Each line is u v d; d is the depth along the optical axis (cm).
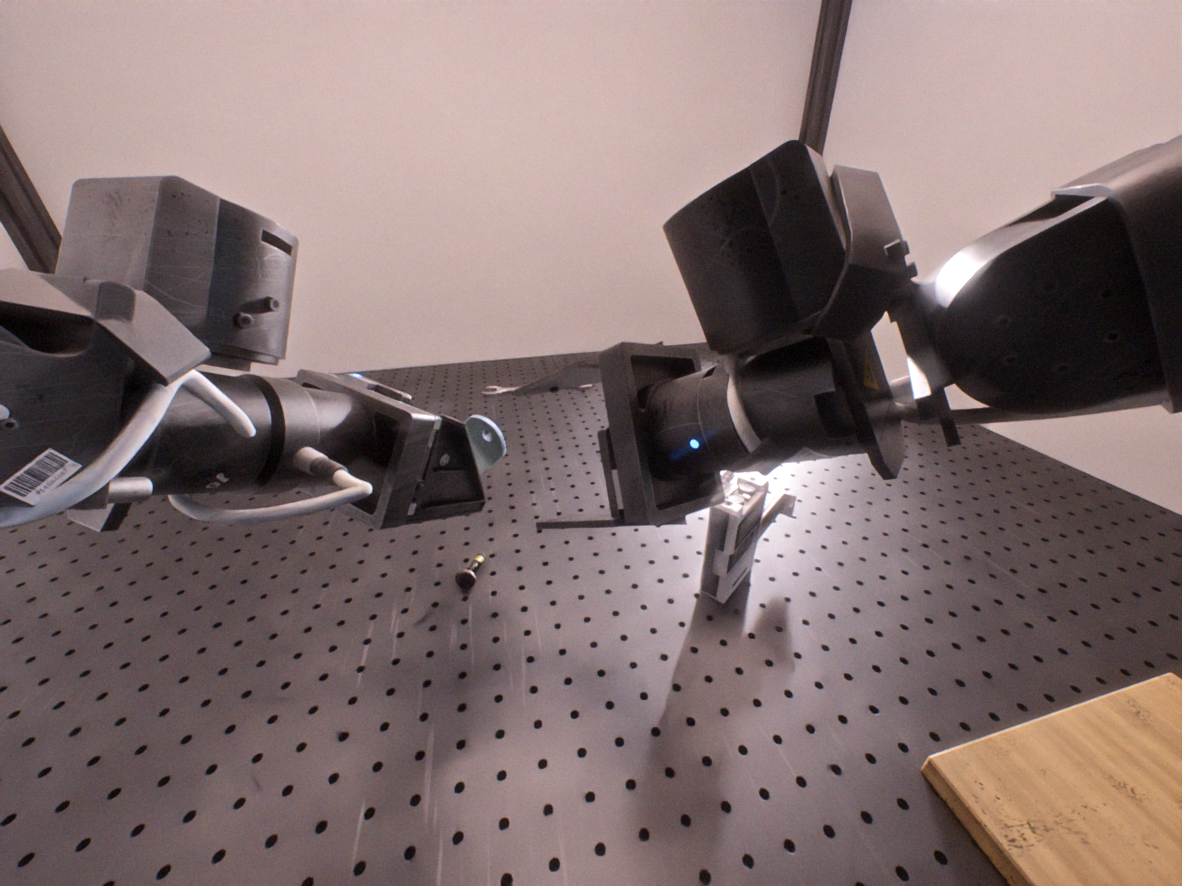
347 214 80.7
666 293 102.7
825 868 23.7
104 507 14.9
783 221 15.6
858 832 25.0
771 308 16.7
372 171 78.7
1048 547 45.2
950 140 68.2
